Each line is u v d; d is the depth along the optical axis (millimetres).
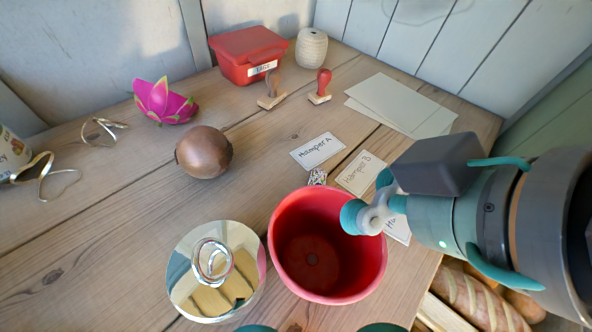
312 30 523
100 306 230
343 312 248
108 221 283
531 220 80
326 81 431
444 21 484
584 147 85
